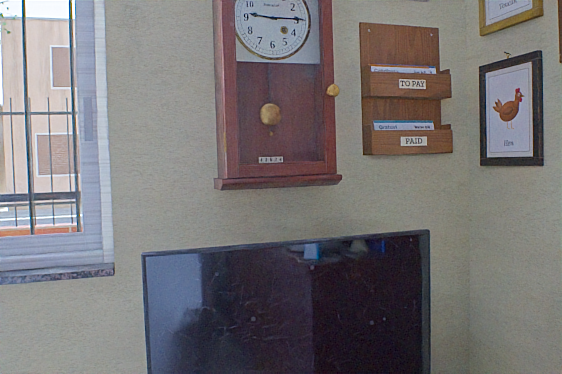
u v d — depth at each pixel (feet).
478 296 5.147
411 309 4.155
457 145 5.182
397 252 4.097
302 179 4.186
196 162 4.352
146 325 3.494
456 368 5.266
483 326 5.080
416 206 5.047
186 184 4.330
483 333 5.082
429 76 4.812
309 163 4.237
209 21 4.351
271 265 3.764
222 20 3.960
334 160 4.292
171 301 3.541
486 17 4.792
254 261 3.722
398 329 4.122
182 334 3.571
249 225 4.514
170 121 4.273
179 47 4.278
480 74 4.896
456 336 5.251
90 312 4.112
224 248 3.652
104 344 4.152
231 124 4.007
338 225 4.785
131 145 4.179
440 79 4.852
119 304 4.183
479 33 4.875
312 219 4.701
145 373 4.263
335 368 3.954
